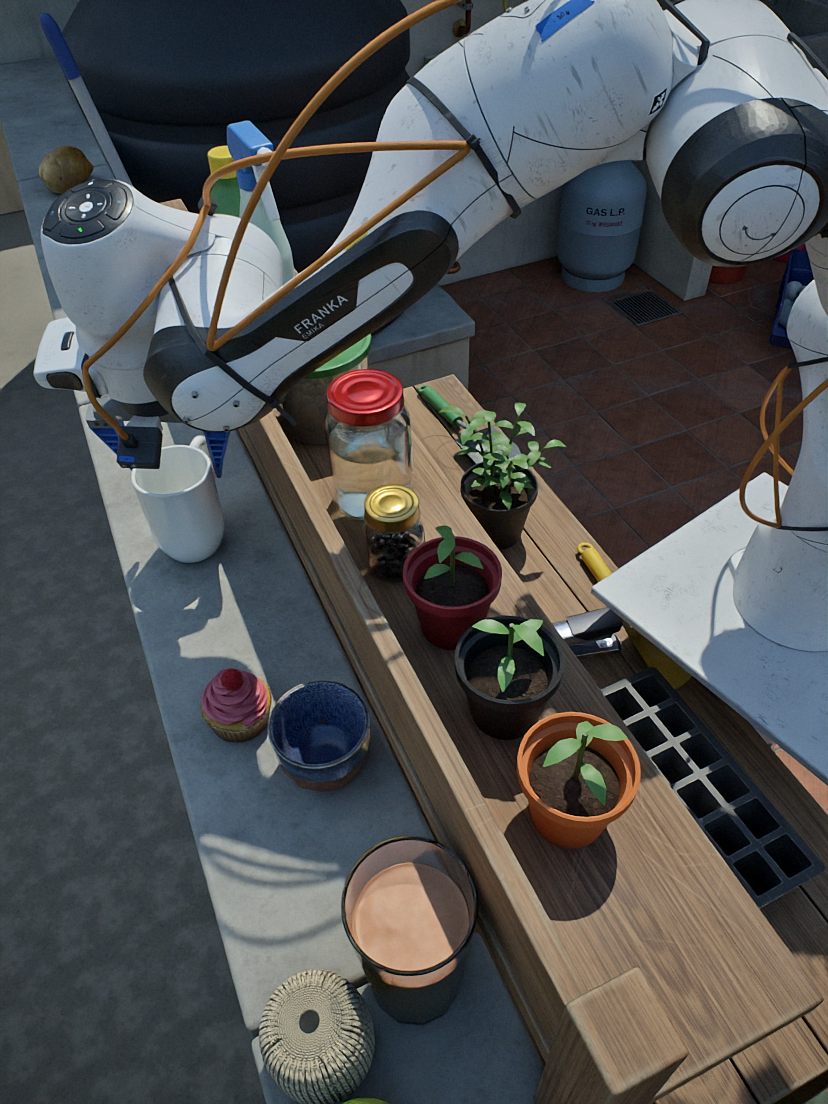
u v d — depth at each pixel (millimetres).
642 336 3051
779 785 951
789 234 510
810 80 504
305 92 1832
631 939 537
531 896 480
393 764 763
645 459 2575
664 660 1069
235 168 533
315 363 609
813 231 519
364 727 713
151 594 917
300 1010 557
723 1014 505
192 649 863
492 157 526
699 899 553
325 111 1896
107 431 840
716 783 935
